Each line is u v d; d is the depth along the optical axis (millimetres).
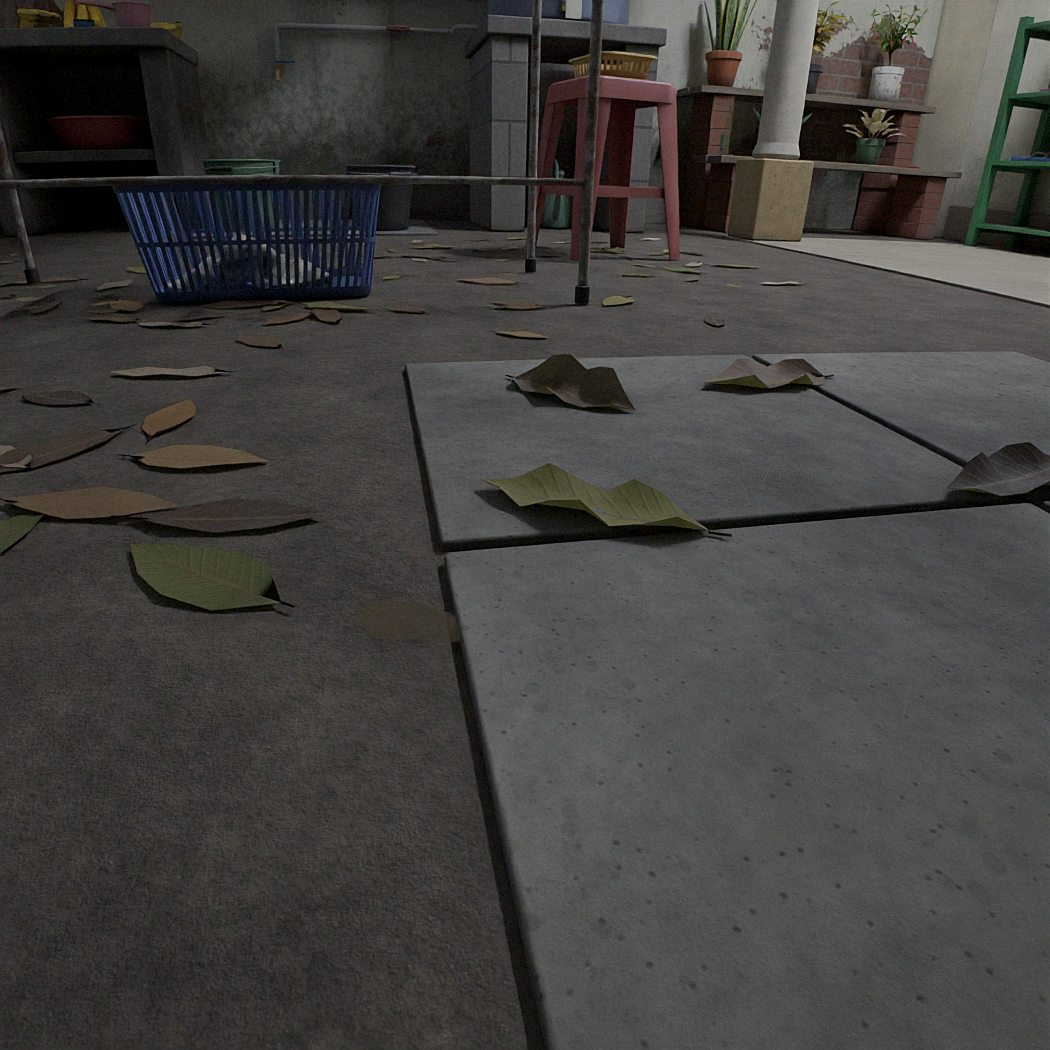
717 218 3112
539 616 351
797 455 562
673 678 309
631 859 226
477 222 3046
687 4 3055
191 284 1154
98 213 2961
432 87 3013
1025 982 187
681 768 262
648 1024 179
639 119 2639
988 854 227
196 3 2685
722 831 236
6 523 437
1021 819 240
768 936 202
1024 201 2906
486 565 395
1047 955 194
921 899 212
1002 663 321
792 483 510
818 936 202
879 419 662
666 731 279
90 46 2268
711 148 3142
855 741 275
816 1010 182
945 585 385
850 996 185
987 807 245
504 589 372
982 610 362
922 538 436
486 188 2749
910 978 190
